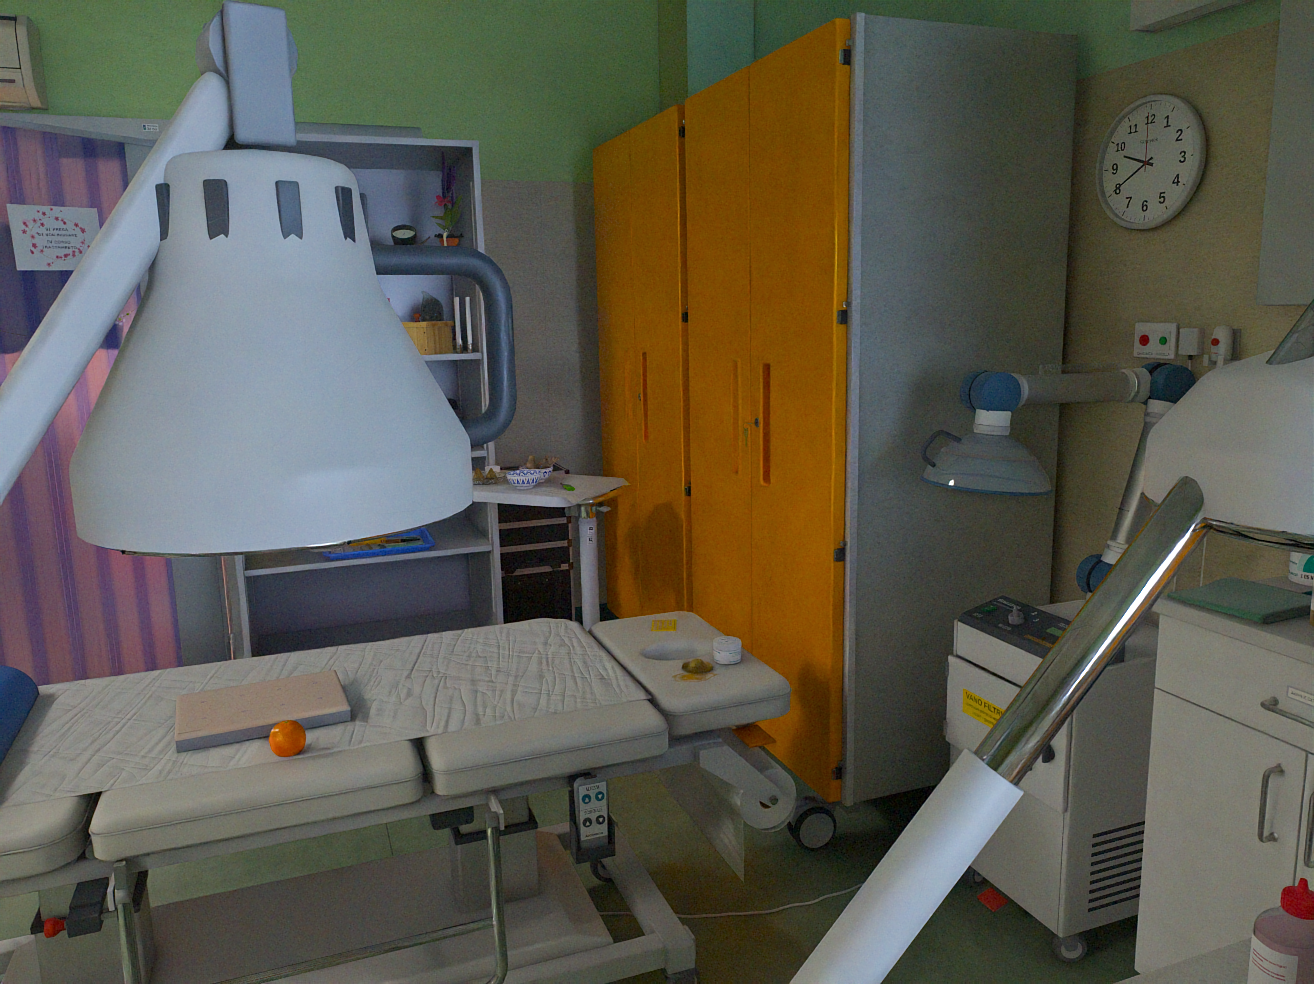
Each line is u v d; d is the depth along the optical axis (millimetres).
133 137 3509
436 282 4084
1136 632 2264
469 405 3951
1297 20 1646
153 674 2131
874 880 471
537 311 4278
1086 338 2540
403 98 3948
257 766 1683
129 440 333
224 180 342
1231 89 2103
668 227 3219
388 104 3932
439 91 3993
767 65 2504
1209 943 1835
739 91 2662
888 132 2265
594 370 4413
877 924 461
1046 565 2643
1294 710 1636
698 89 4044
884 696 2518
